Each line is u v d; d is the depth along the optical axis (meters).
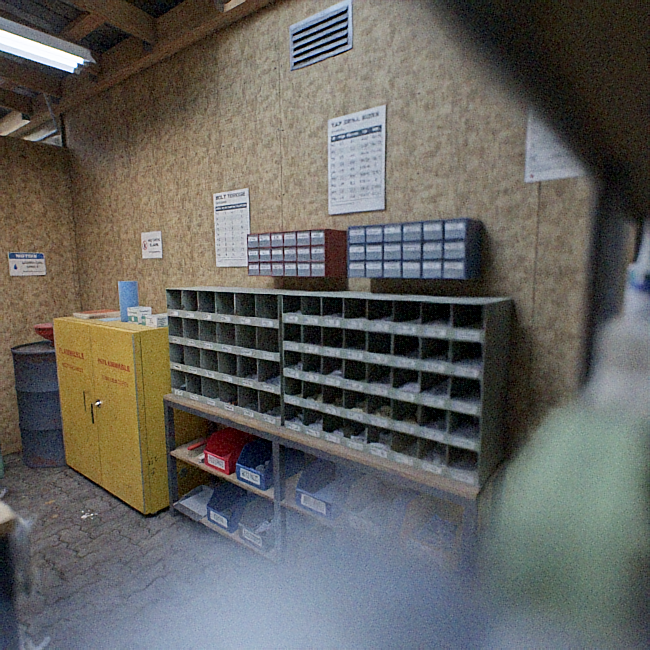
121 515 2.608
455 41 0.191
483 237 1.631
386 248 1.702
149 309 2.711
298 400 1.902
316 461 2.035
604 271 0.604
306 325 1.872
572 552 0.187
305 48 2.016
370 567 0.074
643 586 0.300
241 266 2.477
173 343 2.511
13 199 3.364
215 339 2.384
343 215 2.008
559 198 1.463
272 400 2.143
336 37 1.900
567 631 0.192
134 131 2.997
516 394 1.620
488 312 1.385
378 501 0.095
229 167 2.447
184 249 2.792
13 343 3.438
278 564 0.075
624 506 0.201
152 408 2.513
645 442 0.332
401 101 1.772
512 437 1.647
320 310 1.939
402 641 0.060
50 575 2.100
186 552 2.267
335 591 0.069
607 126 0.427
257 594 0.068
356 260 1.793
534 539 0.196
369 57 1.838
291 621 0.063
